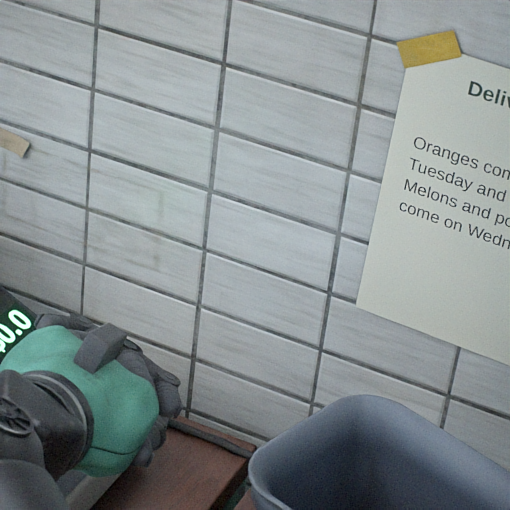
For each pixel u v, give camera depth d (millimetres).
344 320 1058
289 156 1015
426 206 984
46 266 1161
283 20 969
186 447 1110
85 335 887
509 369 1016
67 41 1053
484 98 930
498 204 959
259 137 1019
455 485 920
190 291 1109
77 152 1095
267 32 978
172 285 1114
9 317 1065
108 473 853
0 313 1065
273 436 1138
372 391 1076
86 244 1133
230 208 1057
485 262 984
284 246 1052
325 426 934
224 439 1113
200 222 1075
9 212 1152
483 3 903
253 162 1031
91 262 1139
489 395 1033
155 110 1047
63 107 1082
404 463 944
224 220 1065
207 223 1072
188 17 1000
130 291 1135
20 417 725
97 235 1124
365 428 953
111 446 829
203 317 1115
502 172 948
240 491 1142
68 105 1079
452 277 1000
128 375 852
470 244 982
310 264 1049
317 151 1004
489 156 947
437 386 1049
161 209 1085
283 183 1028
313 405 1107
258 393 1125
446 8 915
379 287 1030
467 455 919
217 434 1127
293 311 1075
